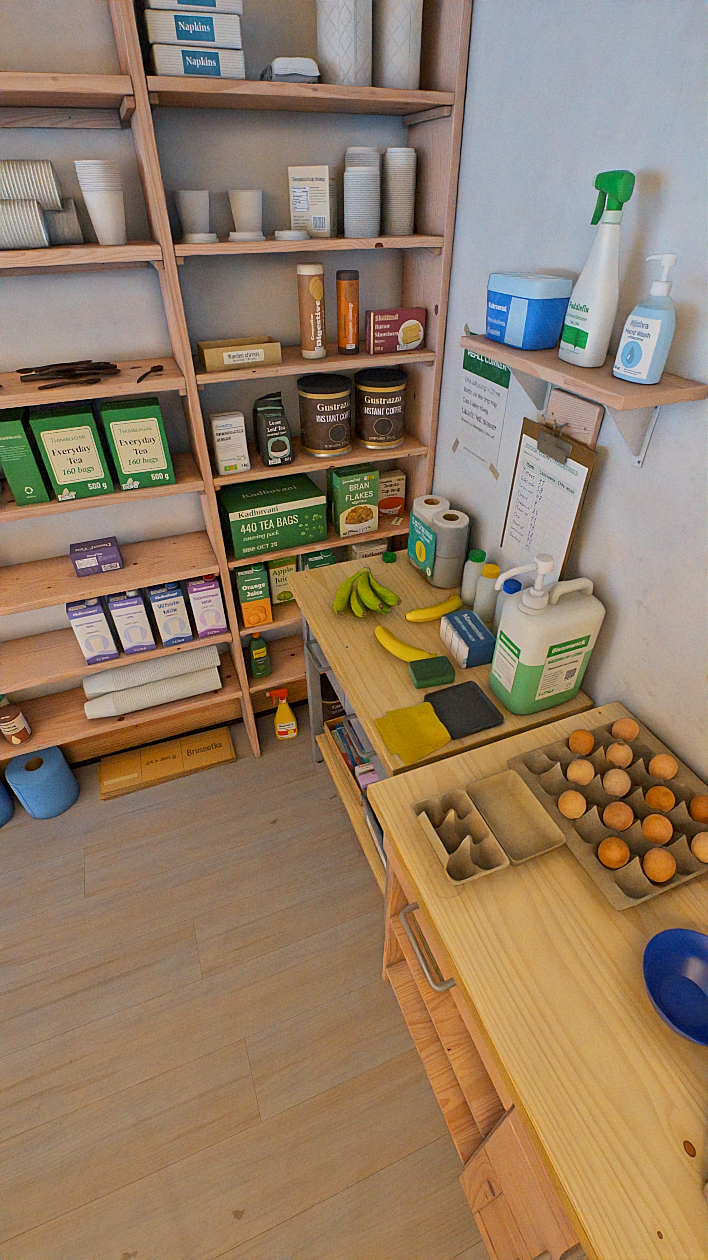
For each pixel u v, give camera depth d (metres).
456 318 1.399
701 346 0.822
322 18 1.072
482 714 1.198
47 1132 1.287
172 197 1.268
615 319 0.954
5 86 0.920
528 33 0.975
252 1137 1.283
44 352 1.351
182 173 1.249
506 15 1.012
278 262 1.423
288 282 1.459
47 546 1.627
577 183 0.958
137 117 1.022
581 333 0.884
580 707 1.219
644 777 0.989
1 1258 1.124
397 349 1.476
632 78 0.818
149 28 0.957
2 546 1.580
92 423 1.285
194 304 1.410
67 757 2.065
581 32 0.877
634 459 0.982
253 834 1.907
